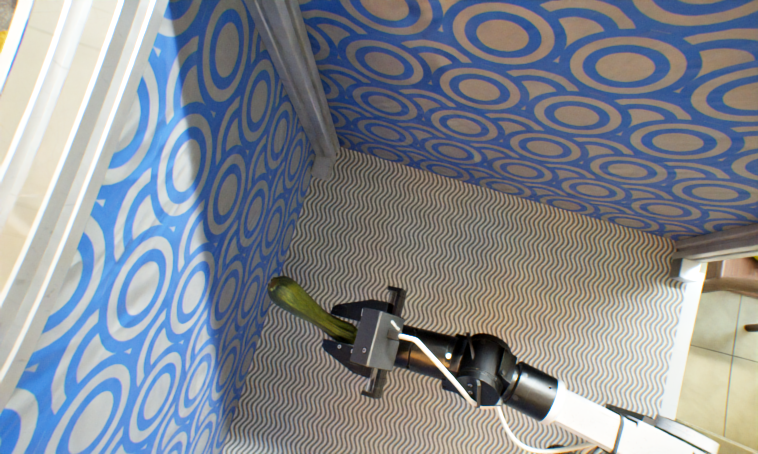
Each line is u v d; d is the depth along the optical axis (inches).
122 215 16.52
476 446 39.15
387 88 28.45
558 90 23.41
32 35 11.34
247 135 25.21
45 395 15.58
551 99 24.40
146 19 12.48
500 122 28.54
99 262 16.04
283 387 39.77
